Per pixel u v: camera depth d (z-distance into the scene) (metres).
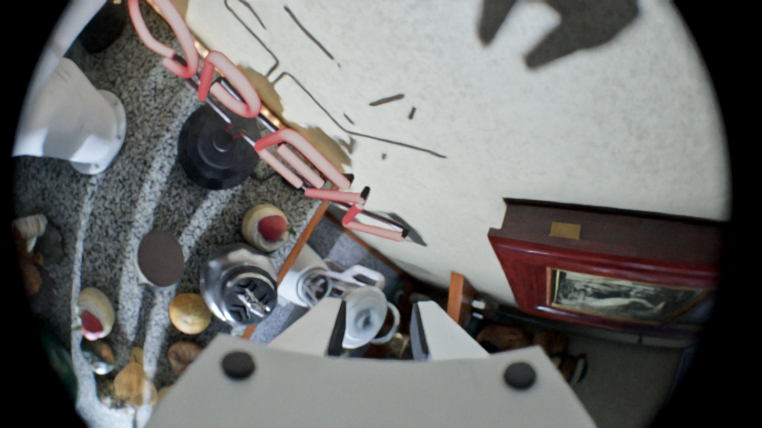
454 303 0.691
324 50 0.218
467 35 0.140
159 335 0.267
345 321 0.094
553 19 0.093
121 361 0.200
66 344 0.110
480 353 0.061
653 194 0.122
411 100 0.228
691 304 0.086
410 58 0.184
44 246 0.105
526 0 0.093
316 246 0.790
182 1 0.201
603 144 0.136
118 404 0.144
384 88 0.231
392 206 0.491
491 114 0.190
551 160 0.189
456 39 0.148
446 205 0.375
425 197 0.388
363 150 0.360
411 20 0.151
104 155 0.200
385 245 0.820
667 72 0.052
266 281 0.301
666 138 0.082
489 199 0.299
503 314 0.910
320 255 0.802
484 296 0.782
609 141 0.130
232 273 0.282
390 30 0.167
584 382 0.493
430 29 0.151
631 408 0.254
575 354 0.595
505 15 0.111
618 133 0.118
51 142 0.066
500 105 0.177
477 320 0.749
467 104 0.196
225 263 0.295
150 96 0.247
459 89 0.187
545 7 0.089
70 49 0.102
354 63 0.218
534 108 0.159
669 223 0.114
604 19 0.067
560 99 0.137
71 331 0.130
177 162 0.295
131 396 0.181
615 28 0.066
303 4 0.172
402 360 0.908
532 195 0.244
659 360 0.278
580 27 0.084
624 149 0.123
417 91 0.214
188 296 0.298
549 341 0.542
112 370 0.179
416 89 0.212
